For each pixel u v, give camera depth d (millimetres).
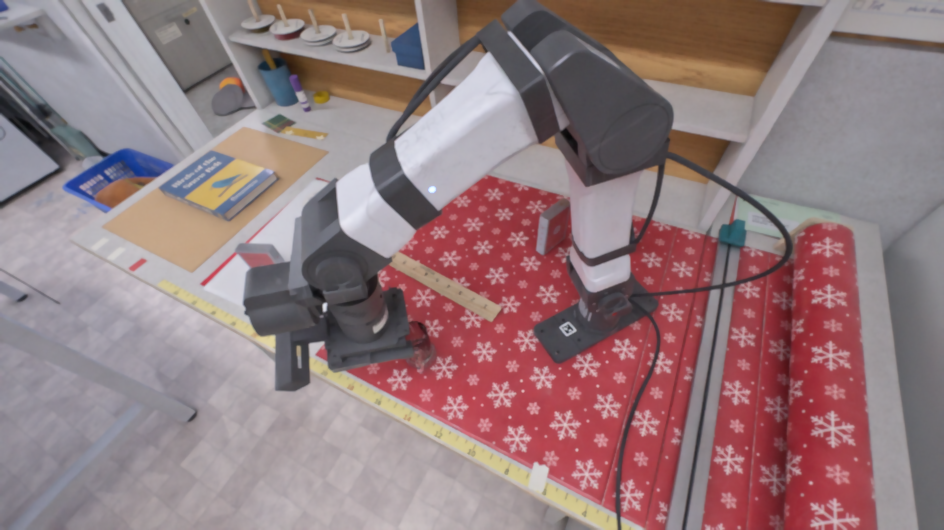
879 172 639
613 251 427
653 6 608
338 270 313
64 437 1469
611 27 656
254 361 1610
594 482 477
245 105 2869
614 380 553
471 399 550
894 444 481
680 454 480
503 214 768
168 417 1489
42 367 1659
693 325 596
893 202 662
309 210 331
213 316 666
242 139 994
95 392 1572
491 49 258
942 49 507
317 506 1274
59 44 1661
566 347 577
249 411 1483
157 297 1849
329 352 463
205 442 1423
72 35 1550
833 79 579
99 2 1481
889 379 529
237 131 1018
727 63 618
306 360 441
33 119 2679
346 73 1011
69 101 2106
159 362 1636
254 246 634
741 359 559
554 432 516
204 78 3193
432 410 544
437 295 661
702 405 524
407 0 787
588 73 231
